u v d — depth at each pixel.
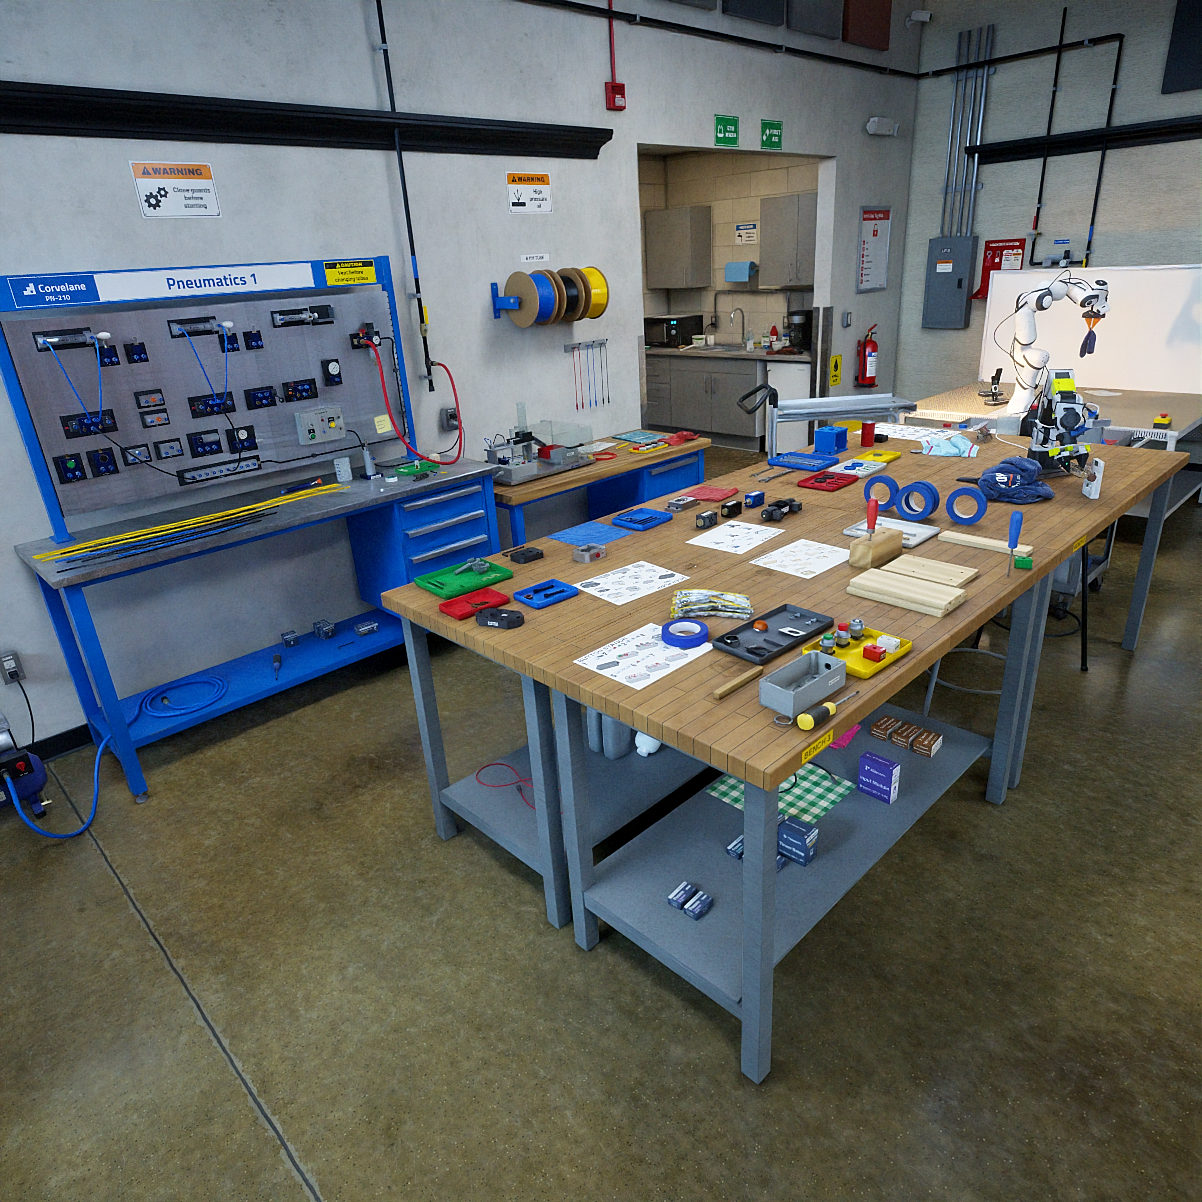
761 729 1.624
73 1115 1.908
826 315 6.604
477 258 4.203
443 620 2.216
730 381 7.628
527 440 4.256
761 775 1.506
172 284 3.121
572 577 2.461
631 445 4.826
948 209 6.815
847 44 5.919
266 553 3.794
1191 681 3.421
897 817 2.400
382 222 3.805
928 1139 1.745
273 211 3.460
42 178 2.896
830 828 2.372
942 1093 1.837
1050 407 3.068
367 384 3.764
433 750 2.611
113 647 3.429
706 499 3.129
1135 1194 1.623
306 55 3.405
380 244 3.823
